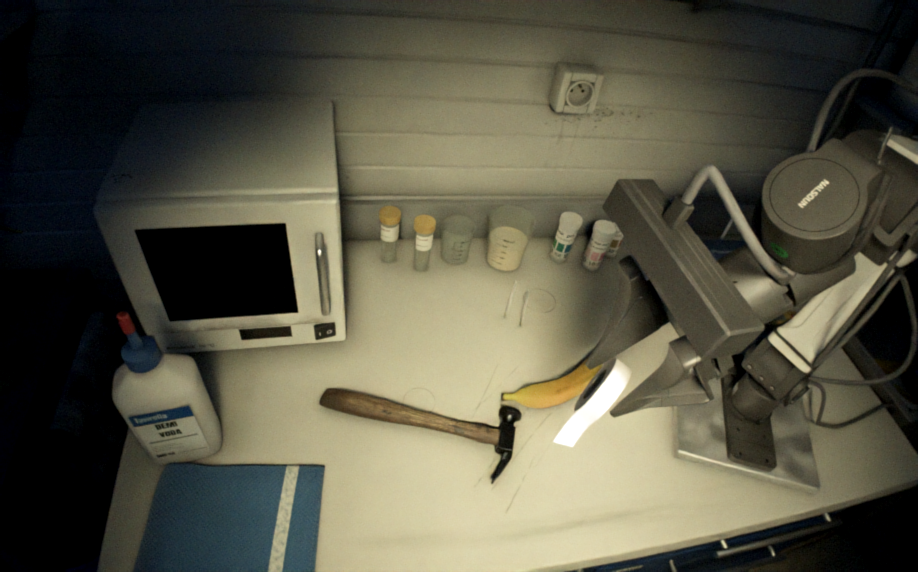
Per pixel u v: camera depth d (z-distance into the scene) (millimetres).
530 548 594
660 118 903
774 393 649
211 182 560
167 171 565
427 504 618
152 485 587
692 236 306
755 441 703
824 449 735
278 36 699
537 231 1004
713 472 691
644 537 617
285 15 681
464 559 577
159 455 584
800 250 292
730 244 971
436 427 675
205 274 599
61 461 613
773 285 339
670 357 344
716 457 690
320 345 766
